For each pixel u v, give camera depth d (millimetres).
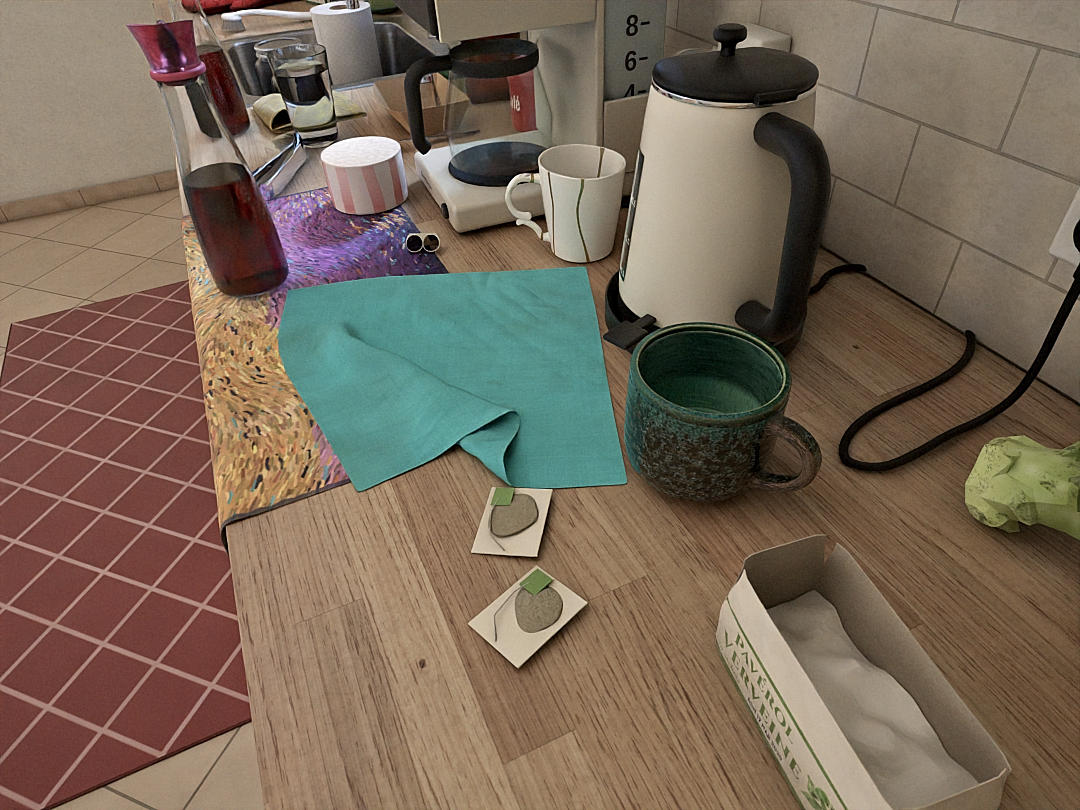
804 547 360
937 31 547
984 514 437
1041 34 480
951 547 442
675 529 462
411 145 1003
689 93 473
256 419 562
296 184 916
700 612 414
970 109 542
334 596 434
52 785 1222
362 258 756
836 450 510
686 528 462
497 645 399
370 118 1098
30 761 1255
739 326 561
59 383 2102
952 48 540
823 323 630
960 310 604
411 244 764
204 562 1574
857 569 344
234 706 1317
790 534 455
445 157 870
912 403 545
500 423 543
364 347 590
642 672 388
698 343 490
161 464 1819
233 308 690
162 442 1883
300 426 554
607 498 485
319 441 540
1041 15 476
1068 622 399
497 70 729
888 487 481
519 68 736
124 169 3069
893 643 330
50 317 2386
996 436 514
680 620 411
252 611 428
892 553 440
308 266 748
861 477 489
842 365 584
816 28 653
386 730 369
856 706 335
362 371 590
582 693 380
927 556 437
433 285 705
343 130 1062
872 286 673
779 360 447
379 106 1140
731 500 478
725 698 375
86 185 3045
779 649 320
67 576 1561
